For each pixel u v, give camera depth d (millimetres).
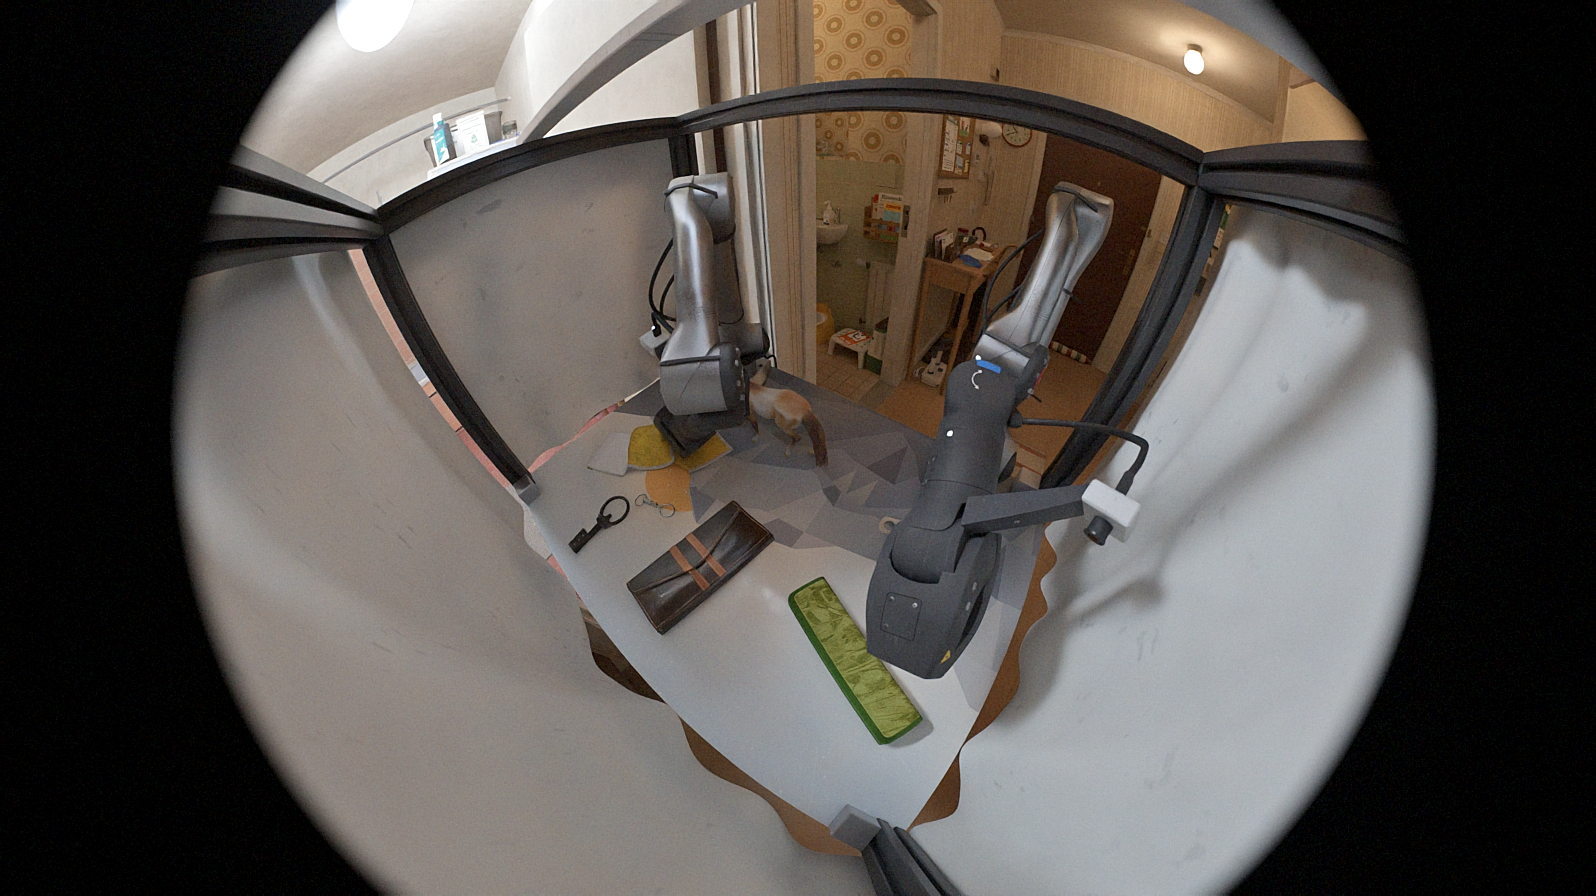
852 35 1072
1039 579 1147
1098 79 946
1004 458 406
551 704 135
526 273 416
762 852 125
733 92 474
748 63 421
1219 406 143
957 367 293
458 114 825
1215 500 126
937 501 244
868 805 216
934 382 2031
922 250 1481
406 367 251
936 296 2042
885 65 1135
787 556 454
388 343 213
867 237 1867
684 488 538
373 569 82
